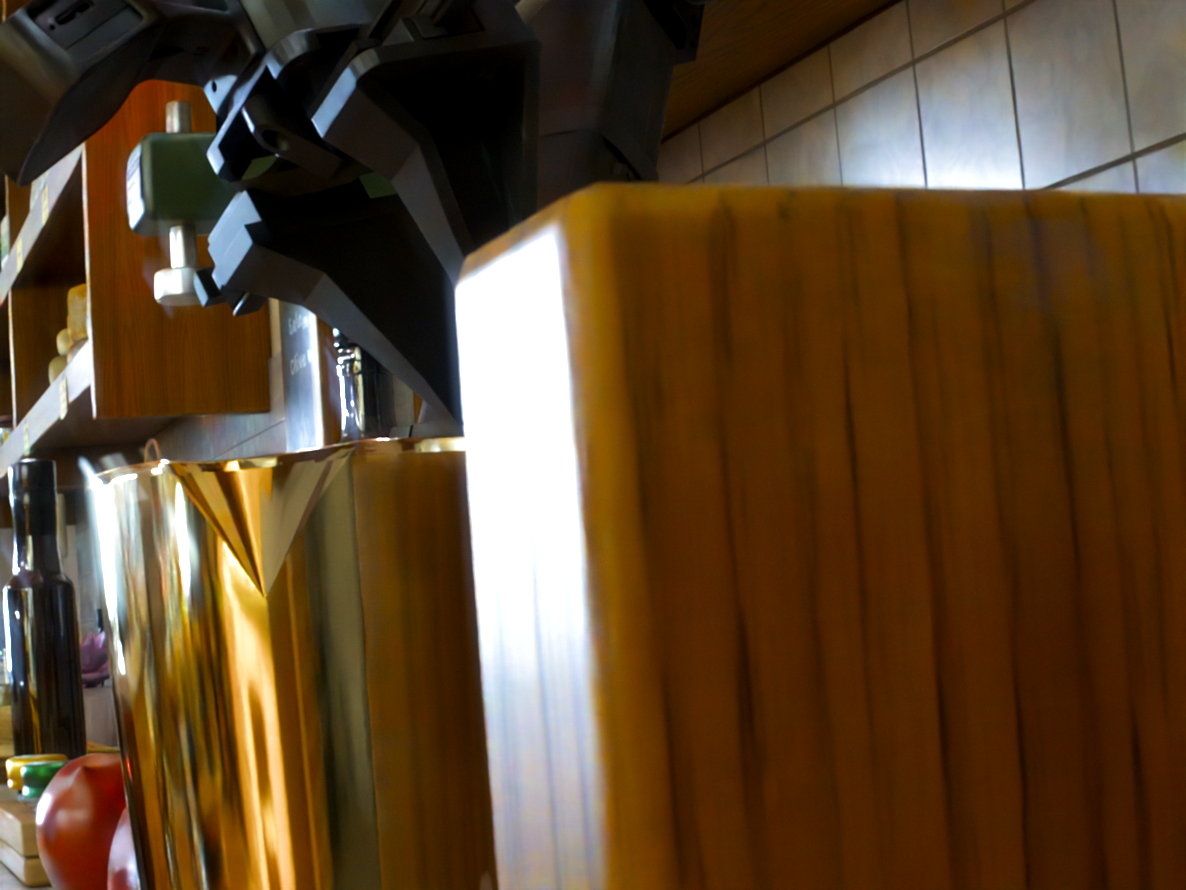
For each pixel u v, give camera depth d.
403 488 0.322
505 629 0.132
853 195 0.126
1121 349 0.131
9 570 6.608
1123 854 0.128
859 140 1.303
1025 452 0.128
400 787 0.321
